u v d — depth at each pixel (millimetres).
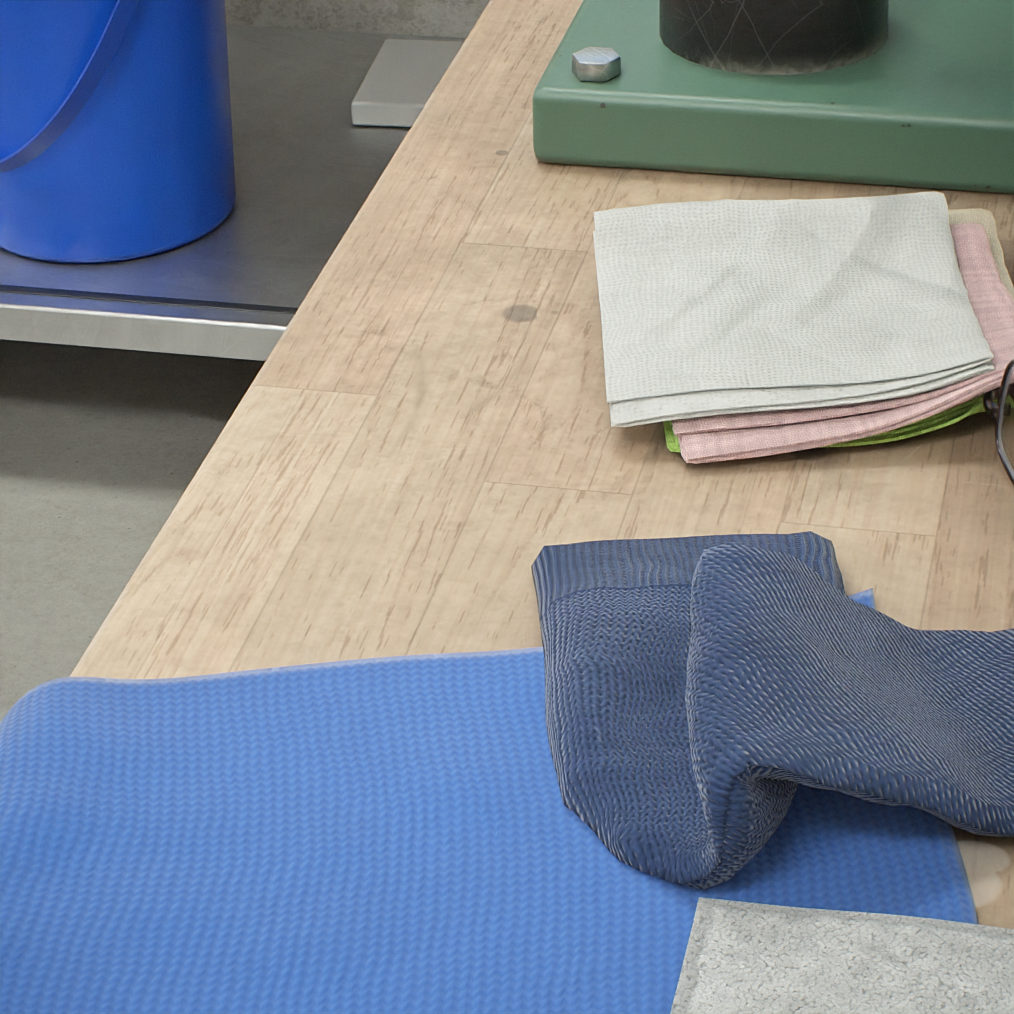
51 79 2469
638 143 978
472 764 688
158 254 2576
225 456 823
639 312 857
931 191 965
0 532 2560
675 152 977
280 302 2487
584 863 655
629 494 798
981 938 624
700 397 815
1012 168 953
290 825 670
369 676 723
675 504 793
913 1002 606
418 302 904
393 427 835
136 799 680
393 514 792
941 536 775
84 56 2458
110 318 2480
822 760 631
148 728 705
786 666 651
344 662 728
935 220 883
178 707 713
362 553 775
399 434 831
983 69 982
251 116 2842
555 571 748
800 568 686
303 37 3021
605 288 873
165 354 2846
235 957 629
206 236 2606
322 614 749
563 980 620
